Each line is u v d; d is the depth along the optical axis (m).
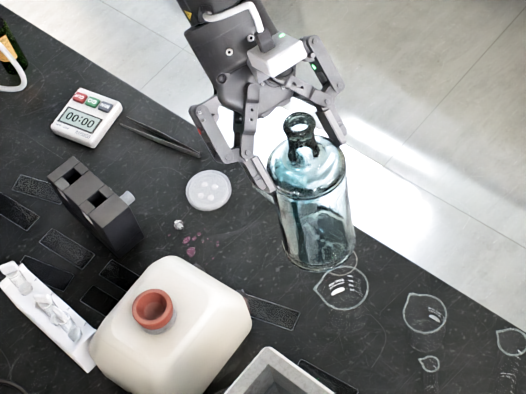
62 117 1.310
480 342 1.078
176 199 1.236
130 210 1.152
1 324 1.173
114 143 1.298
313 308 1.127
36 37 1.422
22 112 1.349
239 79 0.867
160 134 1.290
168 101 2.439
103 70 1.371
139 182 1.258
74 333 1.128
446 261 2.093
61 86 1.365
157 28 2.578
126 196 1.194
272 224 1.196
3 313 1.181
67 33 2.612
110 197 1.156
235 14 0.833
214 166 1.255
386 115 2.323
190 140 1.283
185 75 2.477
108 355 1.043
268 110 0.880
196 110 0.855
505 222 2.125
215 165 1.256
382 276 1.137
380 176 2.232
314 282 1.145
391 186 2.214
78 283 1.189
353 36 2.470
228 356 1.088
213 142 0.863
